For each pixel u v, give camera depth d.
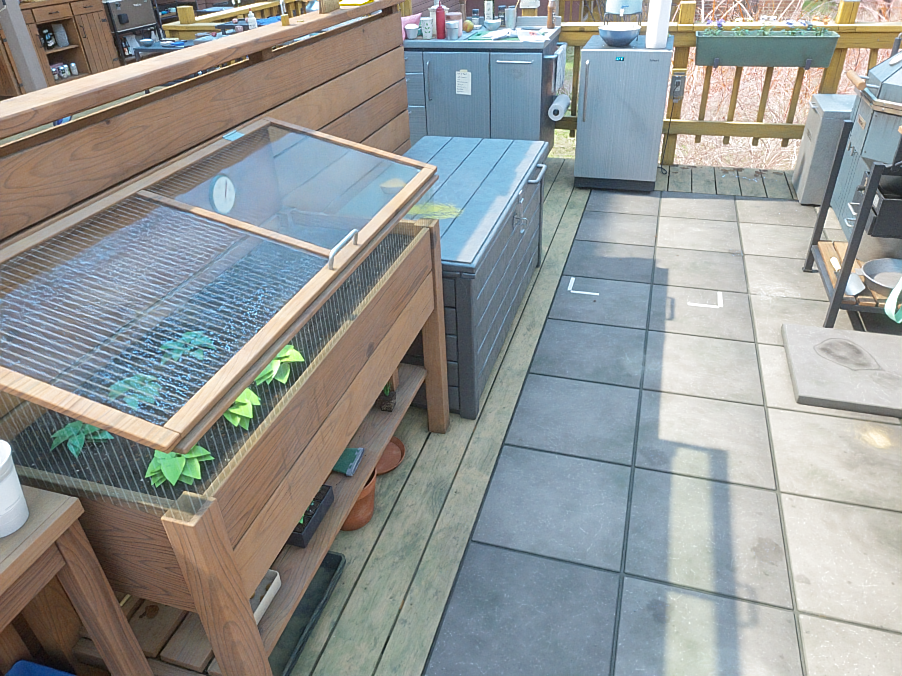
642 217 3.867
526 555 1.870
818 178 3.814
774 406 2.379
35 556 0.957
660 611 1.707
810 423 2.295
